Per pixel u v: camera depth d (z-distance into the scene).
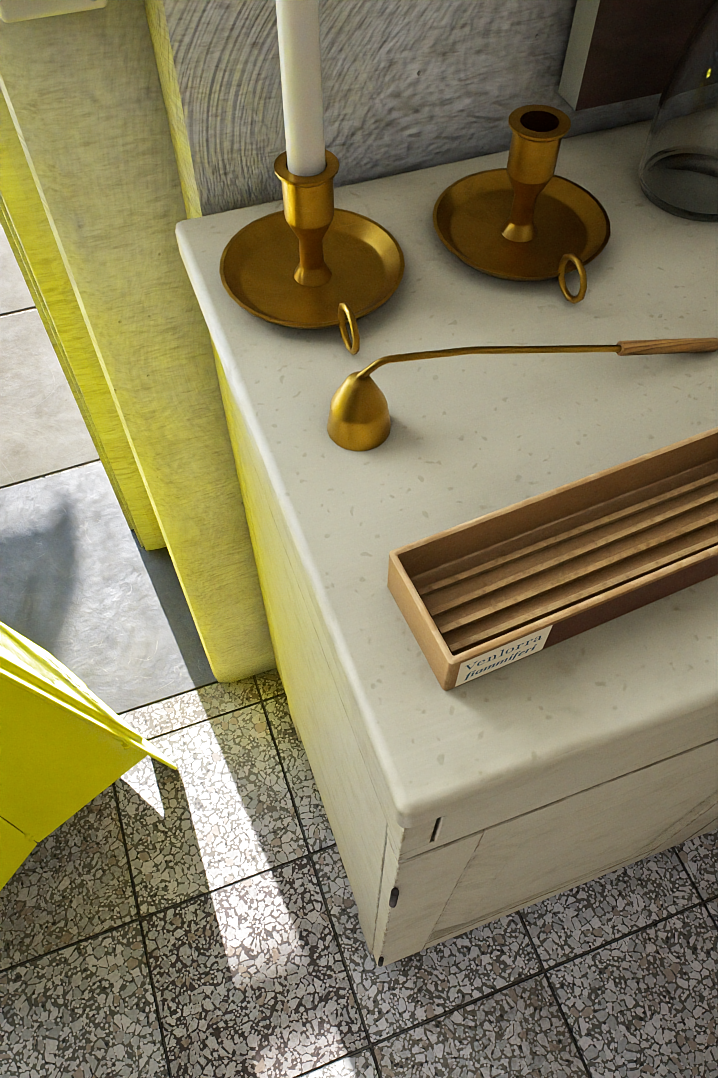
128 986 1.081
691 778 0.655
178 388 0.769
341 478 0.420
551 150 0.469
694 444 0.399
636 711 0.350
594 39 0.521
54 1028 1.055
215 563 1.029
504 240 0.522
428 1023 1.057
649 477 0.407
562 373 0.462
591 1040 1.047
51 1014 1.064
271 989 1.079
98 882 1.153
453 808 0.342
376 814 0.539
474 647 0.335
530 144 0.465
